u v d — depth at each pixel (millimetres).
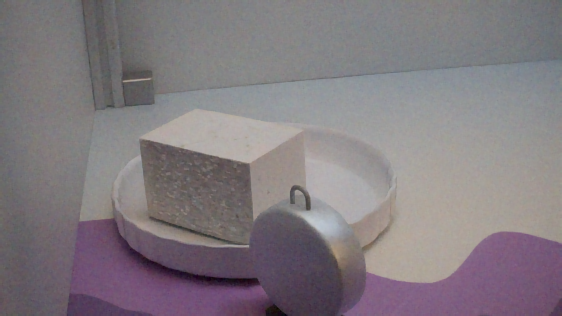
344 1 1204
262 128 844
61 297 715
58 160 786
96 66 1152
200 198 820
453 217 857
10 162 562
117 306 743
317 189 916
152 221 869
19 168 592
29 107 656
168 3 1173
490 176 935
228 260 757
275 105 1157
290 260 678
